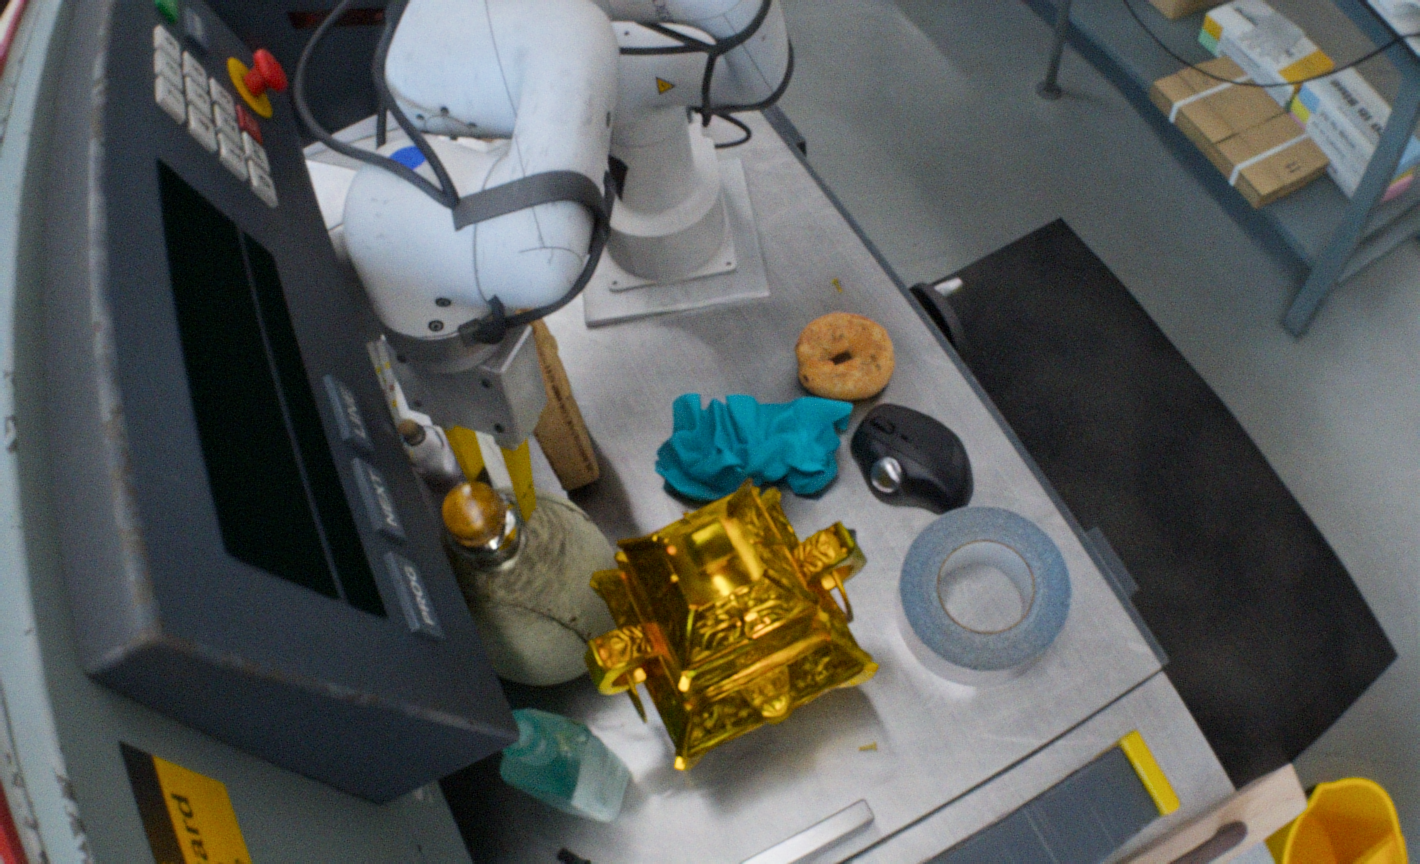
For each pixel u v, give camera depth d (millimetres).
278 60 918
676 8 596
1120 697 817
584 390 968
